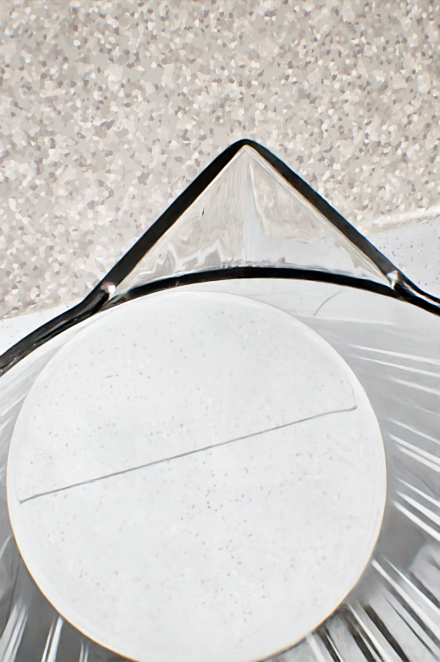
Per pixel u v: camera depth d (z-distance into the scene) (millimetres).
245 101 448
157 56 431
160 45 431
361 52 462
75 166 428
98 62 423
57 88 420
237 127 449
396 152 477
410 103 474
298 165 461
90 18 419
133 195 439
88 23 419
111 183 435
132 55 428
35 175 423
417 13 467
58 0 413
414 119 477
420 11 468
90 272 438
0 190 420
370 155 472
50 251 431
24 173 422
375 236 1594
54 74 418
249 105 449
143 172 438
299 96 456
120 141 433
